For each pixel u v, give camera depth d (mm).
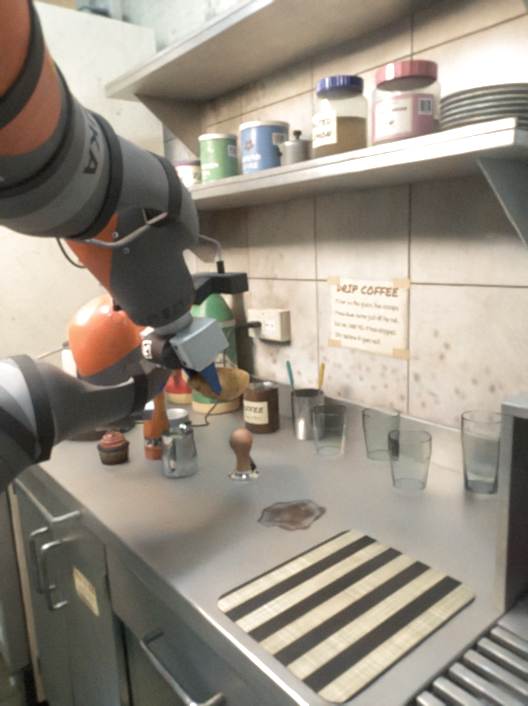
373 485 957
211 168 1157
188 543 796
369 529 812
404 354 1065
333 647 577
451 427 998
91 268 662
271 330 1326
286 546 777
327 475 1006
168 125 1408
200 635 656
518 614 619
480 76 868
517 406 567
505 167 733
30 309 1389
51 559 1189
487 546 756
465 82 888
